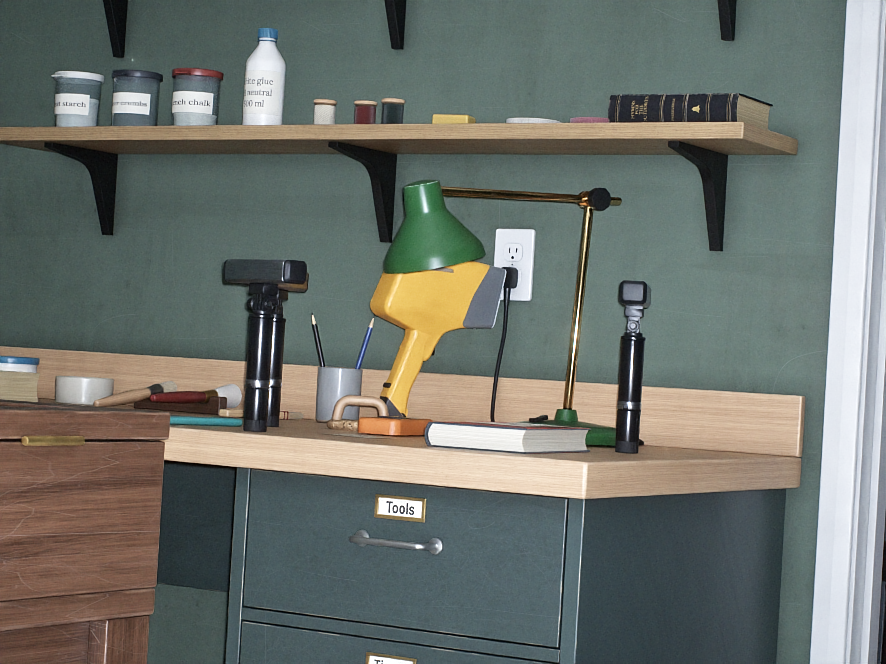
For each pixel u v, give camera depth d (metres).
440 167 3.531
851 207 3.153
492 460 2.638
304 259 3.660
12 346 3.984
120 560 1.824
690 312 3.292
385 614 2.753
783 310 3.215
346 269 3.615
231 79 3.755
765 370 3.226
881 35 3.156
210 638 3.724
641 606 2.767
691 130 3.075
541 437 2.753
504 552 2.669
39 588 1.737
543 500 2.645
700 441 3.238
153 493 1.858
